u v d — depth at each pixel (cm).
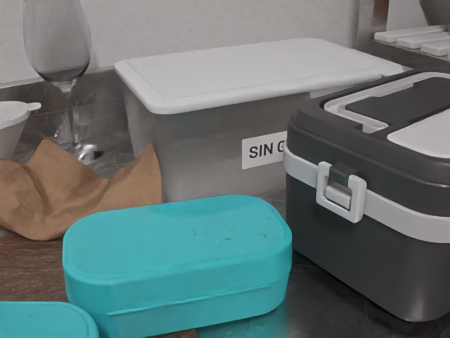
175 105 43.3
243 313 35.2
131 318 32.4
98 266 32.1
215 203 40.0
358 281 36.9
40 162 52.1
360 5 76.7
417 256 31.5
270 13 77.2
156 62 57.1
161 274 31.7
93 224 36.9
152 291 31.9
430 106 38.2
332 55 57.9
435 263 31.3
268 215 38.2
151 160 48.3
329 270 39.5
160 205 39.6
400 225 31.3
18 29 61.5
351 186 33.0
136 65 56.2
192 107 44.0
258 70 52.4
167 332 34.0
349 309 36.9
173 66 55.1
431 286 32.3
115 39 67.9
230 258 33.2
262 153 50.2
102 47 67.5
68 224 45.4
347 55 57.8
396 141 32.0
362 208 33.3
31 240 46.1
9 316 28.1
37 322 27.6
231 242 34.8
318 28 82.5
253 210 38.9
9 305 29.0
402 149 30.9
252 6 75.3
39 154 52.2
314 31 82.4
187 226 36.7
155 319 33.0
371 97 40.6
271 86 47.3
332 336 34.4
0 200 46.0
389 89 42.6
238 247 34.2
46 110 65.1
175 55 60.1
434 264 31.4
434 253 31.0
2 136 50.2
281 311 37.0
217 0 72.3
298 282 40.0
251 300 34.7
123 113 70.4
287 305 37.6
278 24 78.7
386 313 36.3
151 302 32.1
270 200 52.4
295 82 48.4
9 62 62.6
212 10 72.6
